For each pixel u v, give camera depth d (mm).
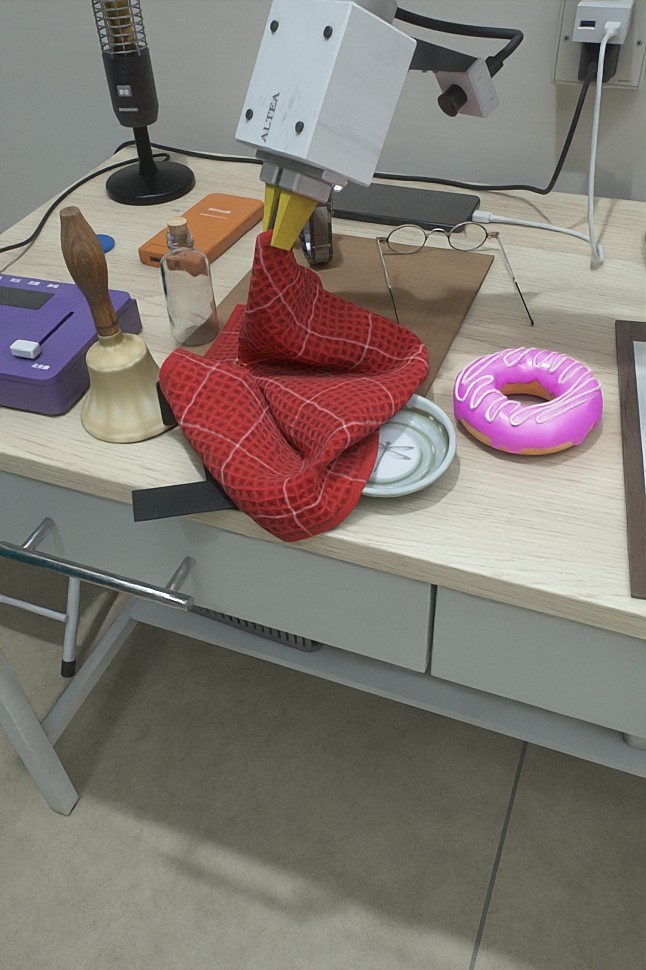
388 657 615
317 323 592
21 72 1061
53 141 1113
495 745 1233
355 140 477
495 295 731
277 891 1093
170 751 1248
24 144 1134
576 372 583
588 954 1022
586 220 828
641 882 1082
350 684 1121
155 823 1168
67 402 627
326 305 603
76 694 1135
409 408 580
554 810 1157
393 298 726
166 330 712
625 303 712
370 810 1168
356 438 528
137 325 704
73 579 1292
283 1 479
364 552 525
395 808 1169
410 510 540
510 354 602
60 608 1460
